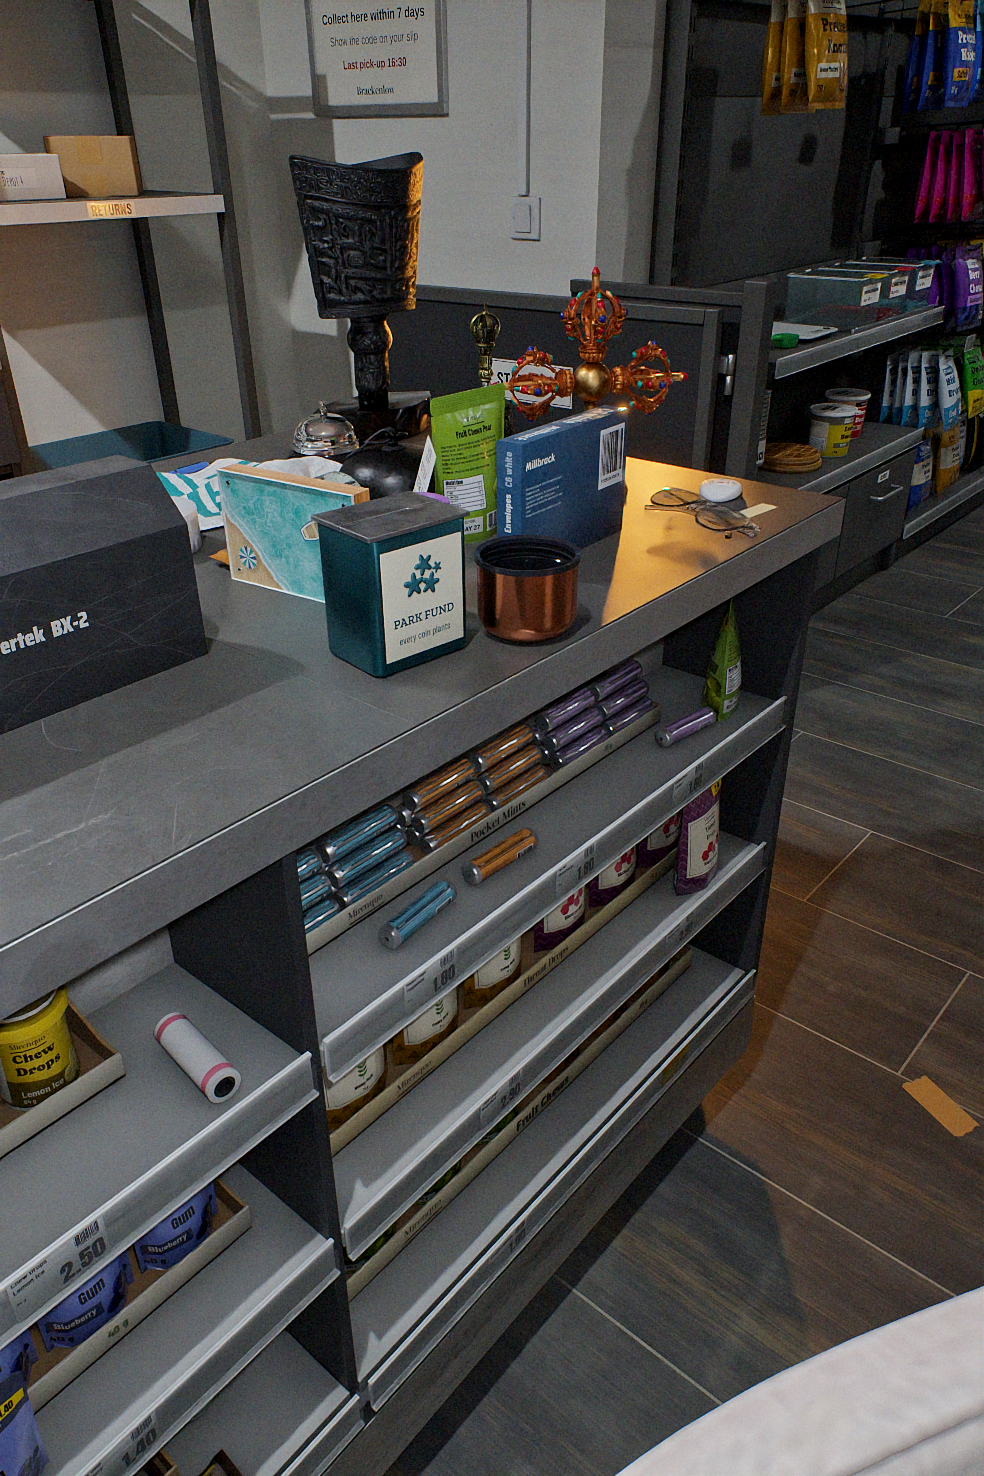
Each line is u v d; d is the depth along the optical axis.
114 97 2.551
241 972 0.816
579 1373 1.271
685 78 2.358
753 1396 0.332
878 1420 0.323
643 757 1.174
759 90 2.615
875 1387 0.331
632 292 2.360
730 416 2.325
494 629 0.839
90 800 0.654
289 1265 0.884
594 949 1.216
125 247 2.707
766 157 2.731
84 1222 0.671
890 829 2.237
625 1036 1.385
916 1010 1.779
